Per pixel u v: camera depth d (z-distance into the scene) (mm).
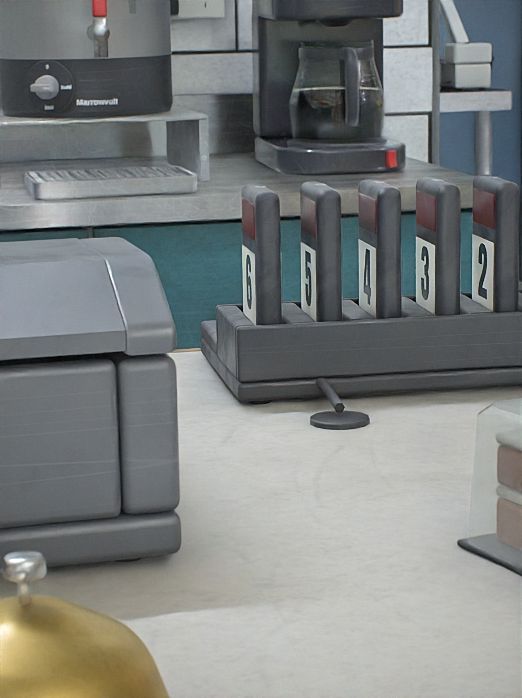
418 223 1020
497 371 992
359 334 973
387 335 976
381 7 2321
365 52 2358
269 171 2406
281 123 2490
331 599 664
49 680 482
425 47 2734
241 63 2674
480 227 1018
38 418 678
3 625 496
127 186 2141
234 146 2678
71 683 483
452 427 918
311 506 784
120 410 689
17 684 480
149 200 2125
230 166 2484
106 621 514
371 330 974
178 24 2642
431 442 889
